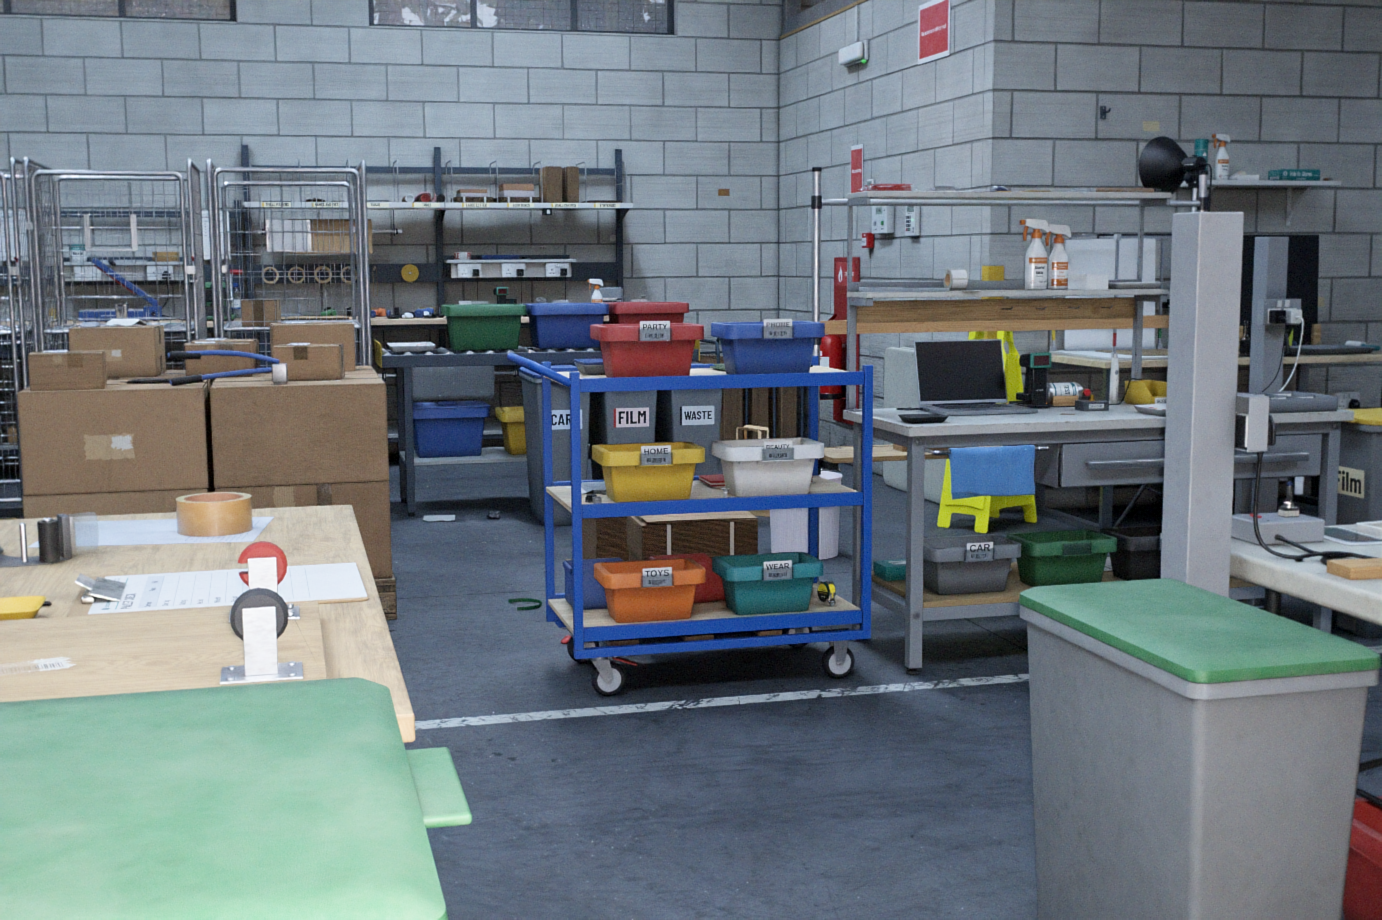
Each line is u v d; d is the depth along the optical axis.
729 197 10.513
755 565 4.702
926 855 3.244
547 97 10.128
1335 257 7.957
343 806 0.931
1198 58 7.629
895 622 5.336
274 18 9.652
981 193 4.891
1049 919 2.420
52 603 1.758
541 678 4.647
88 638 1.516
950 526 7.254
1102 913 2.251
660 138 10.347
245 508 2.208
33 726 1.097
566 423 7.265
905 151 8.434
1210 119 7.685
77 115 9.440
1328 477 4.933
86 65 9.419
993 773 3.760
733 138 10.470
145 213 9.548
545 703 4.382
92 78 9.437
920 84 8.204
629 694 4.468
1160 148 6.567
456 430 7.778
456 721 4.214
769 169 10.558
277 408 5.257
